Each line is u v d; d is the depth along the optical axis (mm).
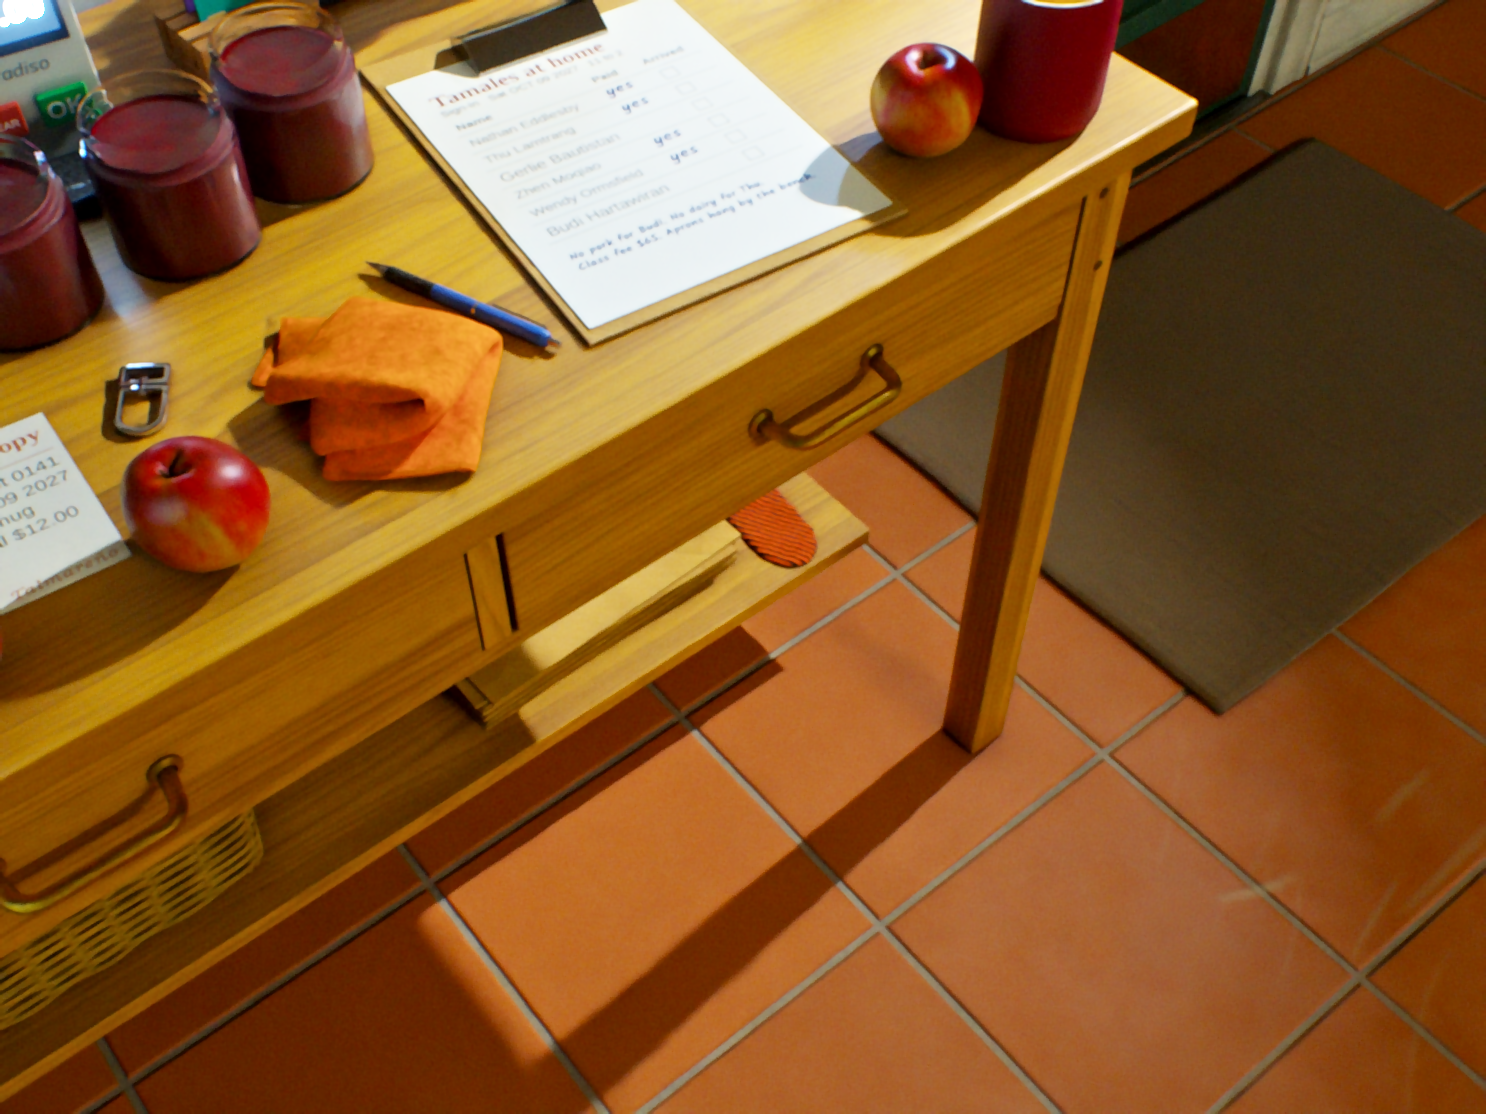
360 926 1557
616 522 1009
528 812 1632
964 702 1625
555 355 951
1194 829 1614
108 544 859
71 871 885
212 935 1376
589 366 945
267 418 919
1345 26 2404
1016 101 1048
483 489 884
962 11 1173
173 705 815
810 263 1001
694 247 1003
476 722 1509
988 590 1486
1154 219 2213
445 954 1535
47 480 888
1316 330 2061
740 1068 1461
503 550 959
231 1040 1486
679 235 1011
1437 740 1677
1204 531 1851
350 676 934
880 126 1044
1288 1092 1446
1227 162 2289
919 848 1601
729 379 947
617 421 916
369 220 1030
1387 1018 1489
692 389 933
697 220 1020
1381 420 1959
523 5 1183
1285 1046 1474
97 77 1028
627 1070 1462
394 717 993
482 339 923
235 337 962
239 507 812
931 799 1636
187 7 1115
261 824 1443
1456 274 2120
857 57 1139
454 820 1627
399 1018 1496
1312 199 2223
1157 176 2272
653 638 1569
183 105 979
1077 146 1071
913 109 1021
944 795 1639
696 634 1571
